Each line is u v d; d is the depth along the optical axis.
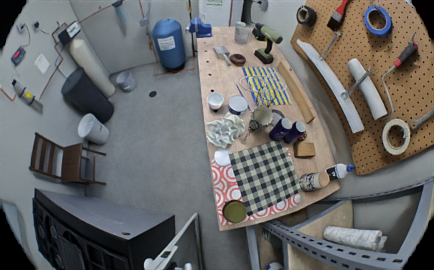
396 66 0.136
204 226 1.114
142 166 1.331
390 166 0.214
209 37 0.909
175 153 1.416
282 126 0.471
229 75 0.725
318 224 0.355
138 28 1.397
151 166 1.339
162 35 1.277
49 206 0.313
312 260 0.285
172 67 1.769
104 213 0.633
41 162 0.506
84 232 0.327
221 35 0.930
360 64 0.283
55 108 0.793
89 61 1.099
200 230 1.093
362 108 0.338
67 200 0.526
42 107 0.555
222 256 0.973
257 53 0.785
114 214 0.692
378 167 0.261
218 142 0.550
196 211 1.176
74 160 0.846
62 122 0.912
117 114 1.591
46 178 0.557
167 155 1.402
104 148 1.377
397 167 0.180
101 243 0.327
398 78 0.149
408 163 0.132
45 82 0.591
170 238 0.892
